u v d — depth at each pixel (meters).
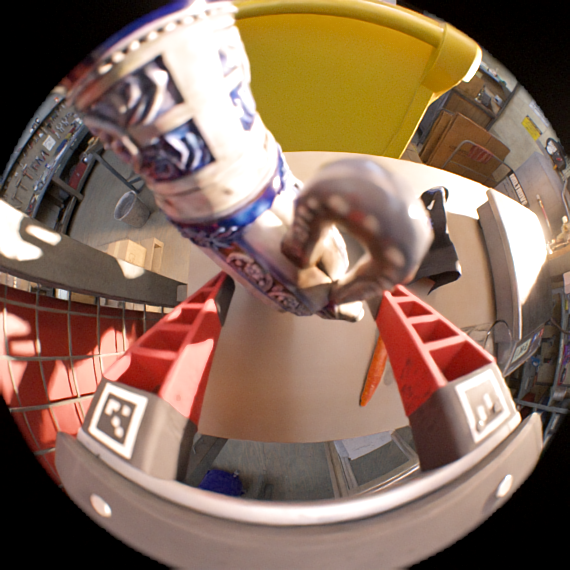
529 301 0.158
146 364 0.052
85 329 0.153
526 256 0.173
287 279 0.076
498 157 0.721
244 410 0.248
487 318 0.247
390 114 0.359
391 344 0.066
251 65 0.324
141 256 1.116
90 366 0.148
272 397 0.250
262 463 1.003
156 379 0.057
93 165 1.741
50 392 0.063
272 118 0.565
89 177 1.676
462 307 0.255
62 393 0.083
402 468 0.325
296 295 0.083
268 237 0.065
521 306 0.160
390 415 0.234
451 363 0.052
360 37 0.144
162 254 1.296
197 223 0.056
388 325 0.069
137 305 1.107
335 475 0.432
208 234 0.062
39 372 0.056
